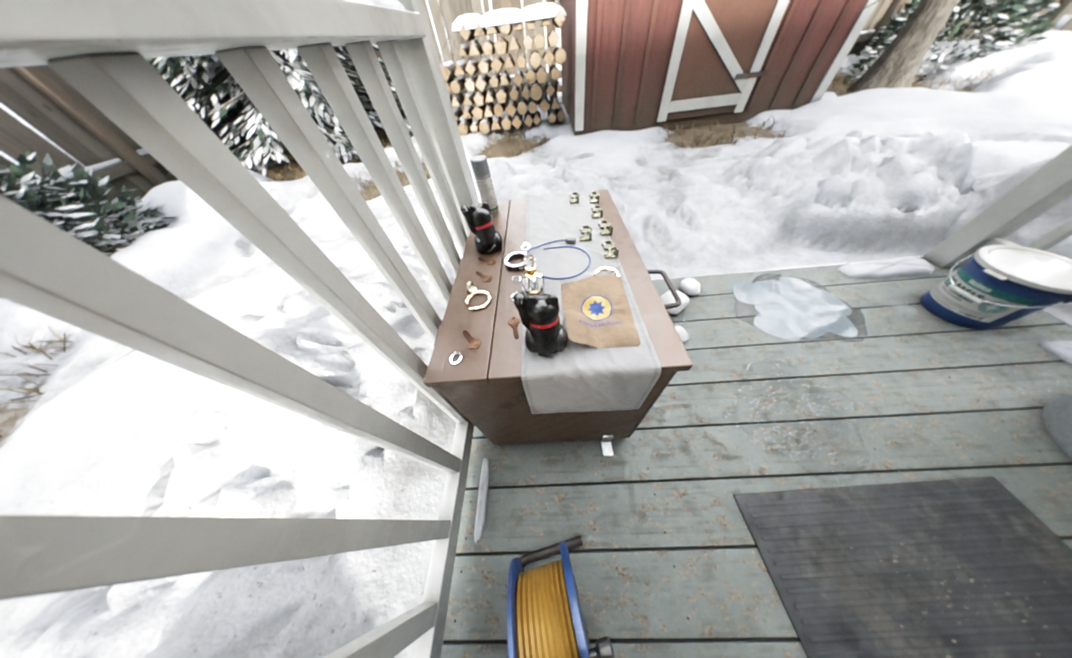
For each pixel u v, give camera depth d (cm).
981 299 85.9
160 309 17.1
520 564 53.2
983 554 55.8
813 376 86.3
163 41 15.7
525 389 42.0
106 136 227.1
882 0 333.8
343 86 34.9
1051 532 57.0
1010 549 55.8
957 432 71.4
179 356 18.4
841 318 99.4
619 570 59.6
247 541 20.7
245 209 22.5
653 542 62.3
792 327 98.8
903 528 59.5
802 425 76.2
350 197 34.6
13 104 193.6
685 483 69.5
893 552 57.2
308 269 27.9
